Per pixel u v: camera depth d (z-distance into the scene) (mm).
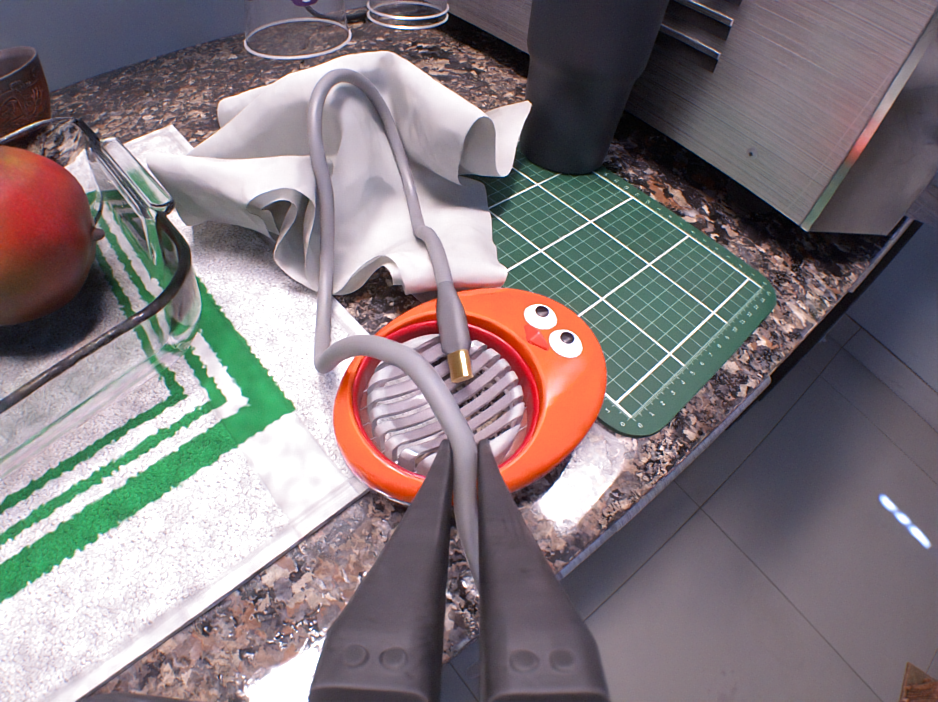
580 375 222
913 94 229
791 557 1071
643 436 243
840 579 1040
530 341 227
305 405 236
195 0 457
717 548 1080
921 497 1178
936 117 242
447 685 885
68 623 167
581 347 230
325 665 79
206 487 207
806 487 1184
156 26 451
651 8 269
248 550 194
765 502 1154
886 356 1373
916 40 209
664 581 1030
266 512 204
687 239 337
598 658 81
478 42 520
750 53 287
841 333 1473
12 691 148
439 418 156
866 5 220
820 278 331
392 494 194
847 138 264
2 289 194
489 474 141
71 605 171
